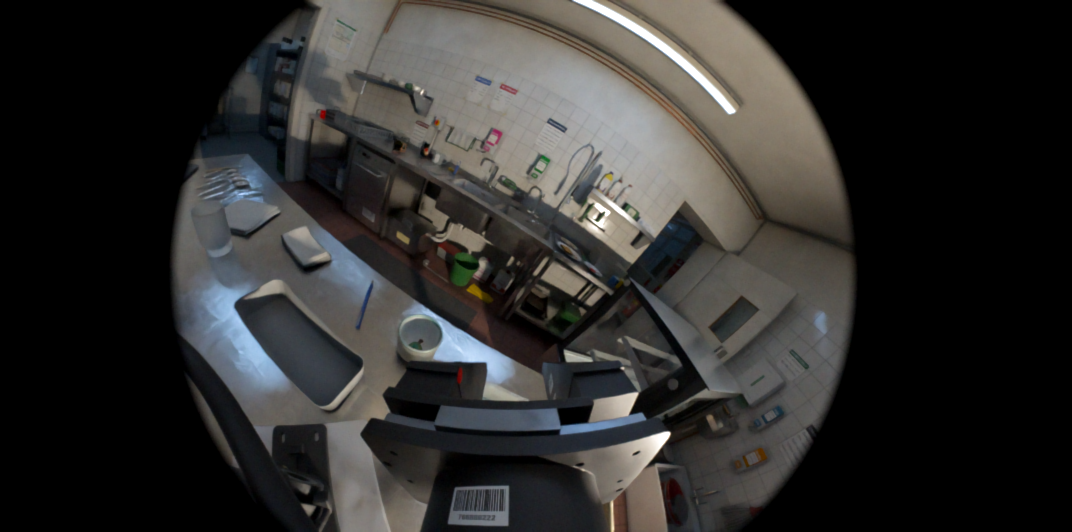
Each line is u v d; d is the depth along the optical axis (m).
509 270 2.111
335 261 0.378
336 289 0.333
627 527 0.659
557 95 1.380
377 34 1.140
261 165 1.295
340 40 0.889
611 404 0.061
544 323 1.847
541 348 1.836
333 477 0.120
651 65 0.910
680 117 1.179
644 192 1.604
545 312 1.889
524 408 0.055
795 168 0.554
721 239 1.547
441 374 0.074
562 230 1.972
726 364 1.194
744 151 0.915
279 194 0.379
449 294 1.753
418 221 1.887
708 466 0.787
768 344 0.889
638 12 0.528
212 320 0.119
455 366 0.077
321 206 1.563
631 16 0.559
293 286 0.269
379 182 1.466
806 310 0.653
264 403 0.126
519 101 1.470
